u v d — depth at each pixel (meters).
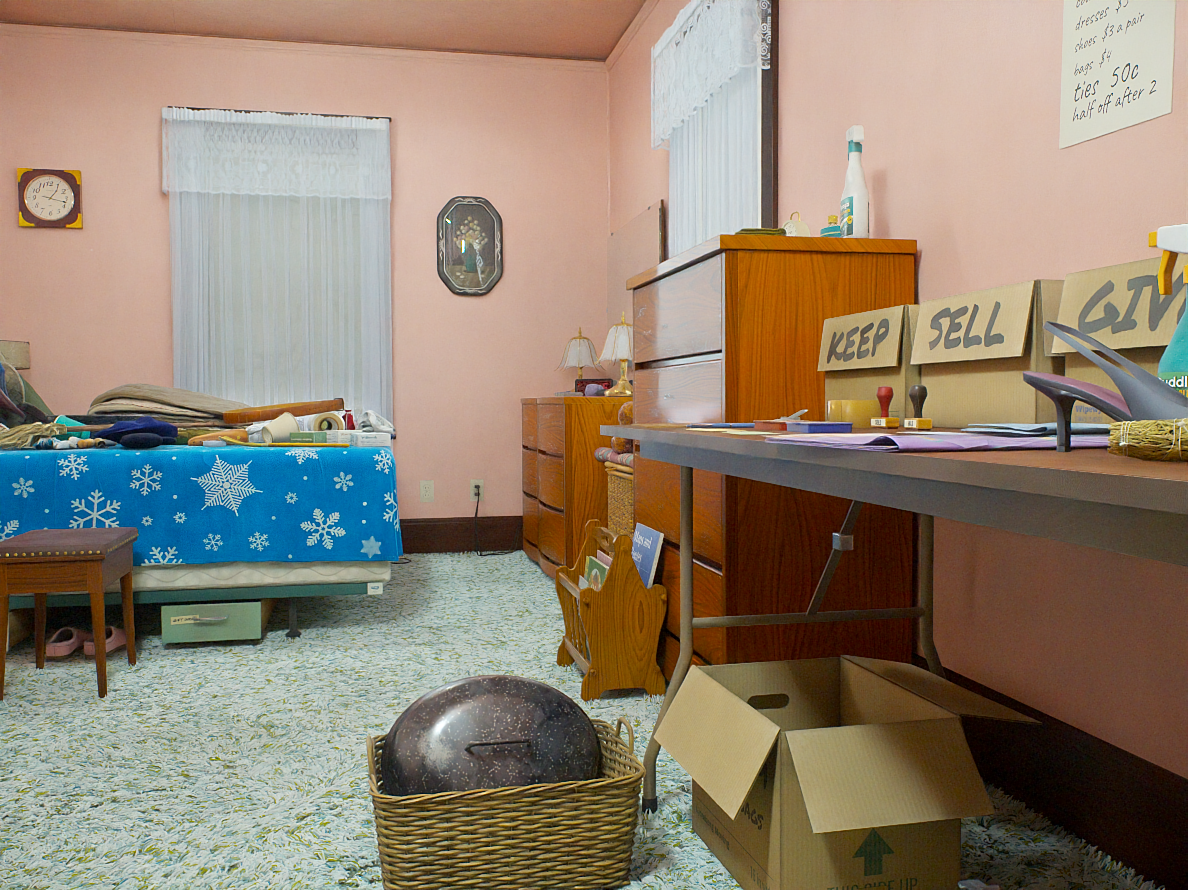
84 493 3.315
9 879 1.781
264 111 5.247
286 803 2.098
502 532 5.591
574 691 2.909
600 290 5.668
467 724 1.876
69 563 2.823
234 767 2.337
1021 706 2.086
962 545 2.299
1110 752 1.828
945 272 2.353
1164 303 1.276
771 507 2.389
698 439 1.513
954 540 2.331
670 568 2.813
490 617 3.903
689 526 2.025
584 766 1.901
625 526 3.812
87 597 3.362
